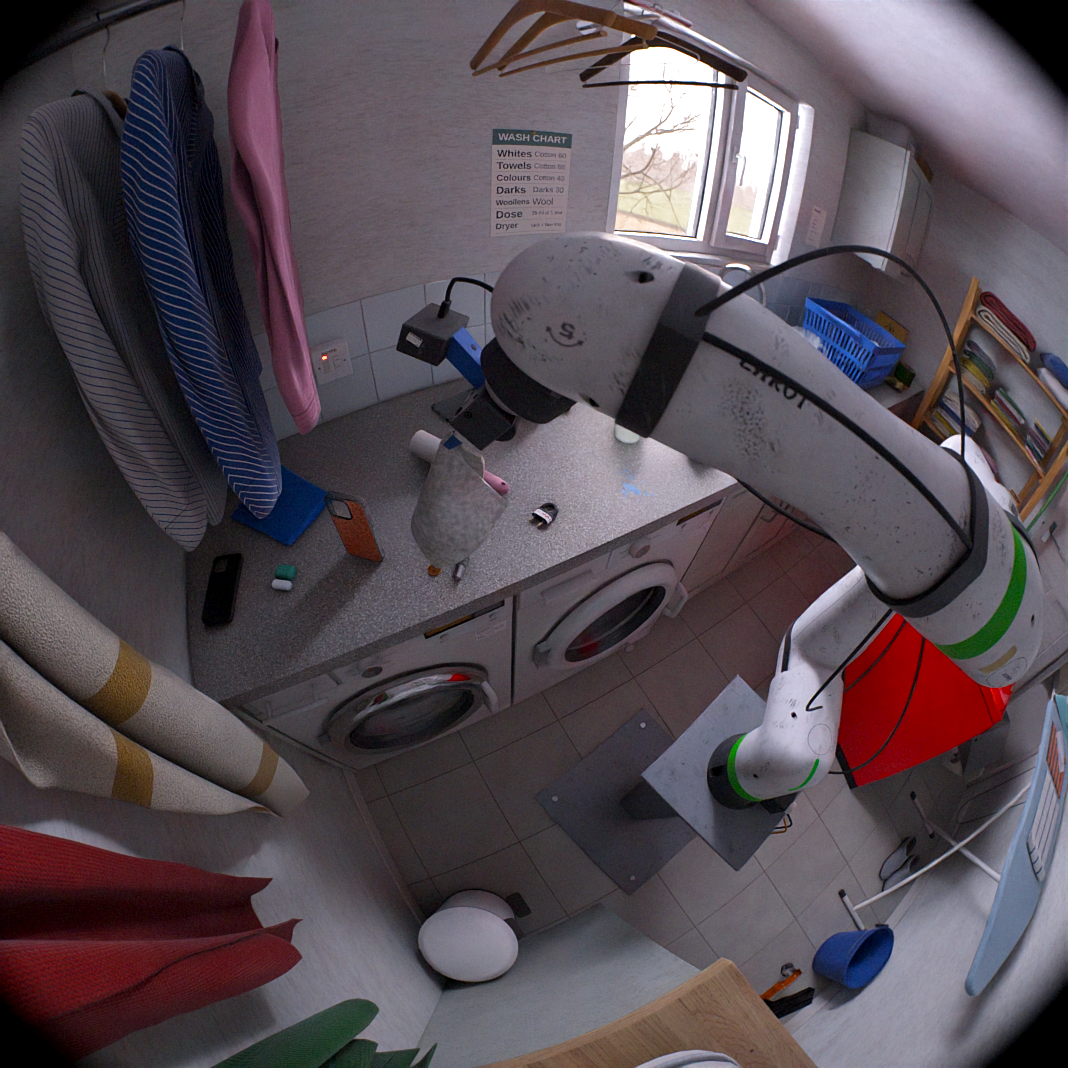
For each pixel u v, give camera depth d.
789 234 1.152
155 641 0.479
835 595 0.497
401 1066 0.136
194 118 0.166
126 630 0.402
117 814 0.206
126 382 0.276
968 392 1.265
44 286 0.108
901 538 0.168
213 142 0.286
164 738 0.287
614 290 0.170
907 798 1.054
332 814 0.884
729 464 0.205
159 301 0.225
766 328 0.164
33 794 0.093
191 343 0.278
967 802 0.803
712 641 1.625
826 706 0.478
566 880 1.063
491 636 0.915
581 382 0.205
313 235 0.618
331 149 0.481
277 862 0.490
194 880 0.218
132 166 0.102
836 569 1.865
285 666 0.588
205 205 0.344
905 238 0.934
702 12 0.284
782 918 0.858
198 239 0.259
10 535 0.171
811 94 0.530
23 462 0.202
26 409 0.199
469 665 1.001
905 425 0.167
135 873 0.137
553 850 1.134
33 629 0.136
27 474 0.211
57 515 0.279
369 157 0.536
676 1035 0.234
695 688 1.501
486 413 0.399
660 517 0.805
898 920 0.590
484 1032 0.342
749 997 0.261
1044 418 0.738
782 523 1.613
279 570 0.675
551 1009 0.394
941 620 0.170
